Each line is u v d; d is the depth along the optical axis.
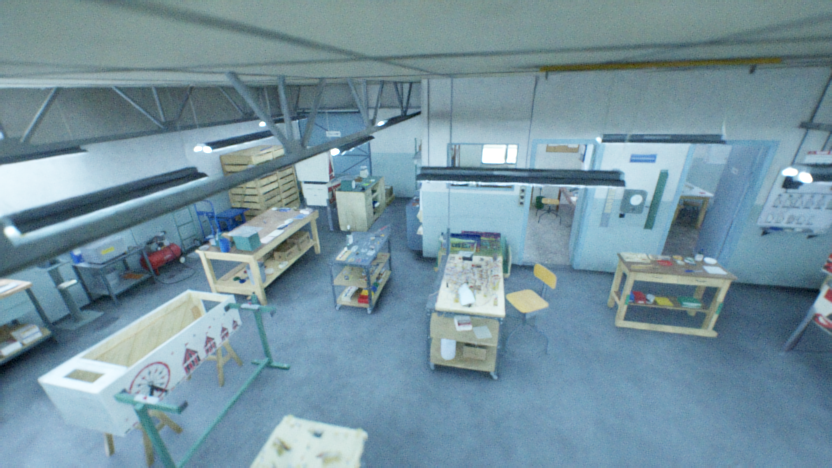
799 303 4.546
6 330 3.857
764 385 3.340
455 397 3.294
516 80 4.599
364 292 4.716
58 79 2.428
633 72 4.211
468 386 3.412
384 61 1.544
